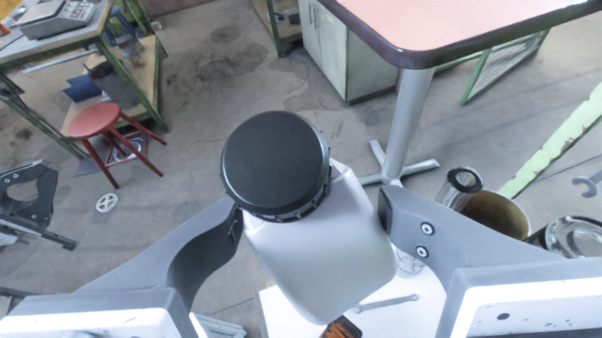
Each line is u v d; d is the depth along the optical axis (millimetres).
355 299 134
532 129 1536
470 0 447
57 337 59
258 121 96
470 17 412
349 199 111
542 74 1814
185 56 2664
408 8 458
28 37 1305
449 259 91
